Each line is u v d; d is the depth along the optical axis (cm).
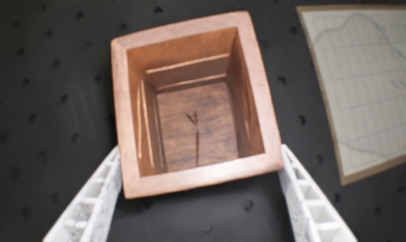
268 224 25.9
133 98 14.0
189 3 31.2
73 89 28.6
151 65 16.7
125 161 12.6
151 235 25.5
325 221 10.1
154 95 21.6
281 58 29.9
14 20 30.7
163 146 22.0
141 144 14.2
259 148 13.6
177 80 20.5
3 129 27.4
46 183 26.2
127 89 13.3
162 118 22.7
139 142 14.1
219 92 23.0
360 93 28.8
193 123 22.5
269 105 12.8
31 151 27.0
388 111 28.4
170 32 13.9
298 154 27.5
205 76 20.8
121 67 13.6
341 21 30.9
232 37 15.0
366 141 27.5
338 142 27.4
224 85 23.1
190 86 22.6
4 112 27.9
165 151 22.2
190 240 25.4
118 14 30.8
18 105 28.1
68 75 29.0
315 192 10.9
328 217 9.9
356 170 26.8
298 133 28.0
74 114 28.0
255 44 13.5
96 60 29.4
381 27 31.1
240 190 26.6
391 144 27.5
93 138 27.5
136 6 31.1
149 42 13.8
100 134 27.6
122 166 12.5
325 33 30.4
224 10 31.1
